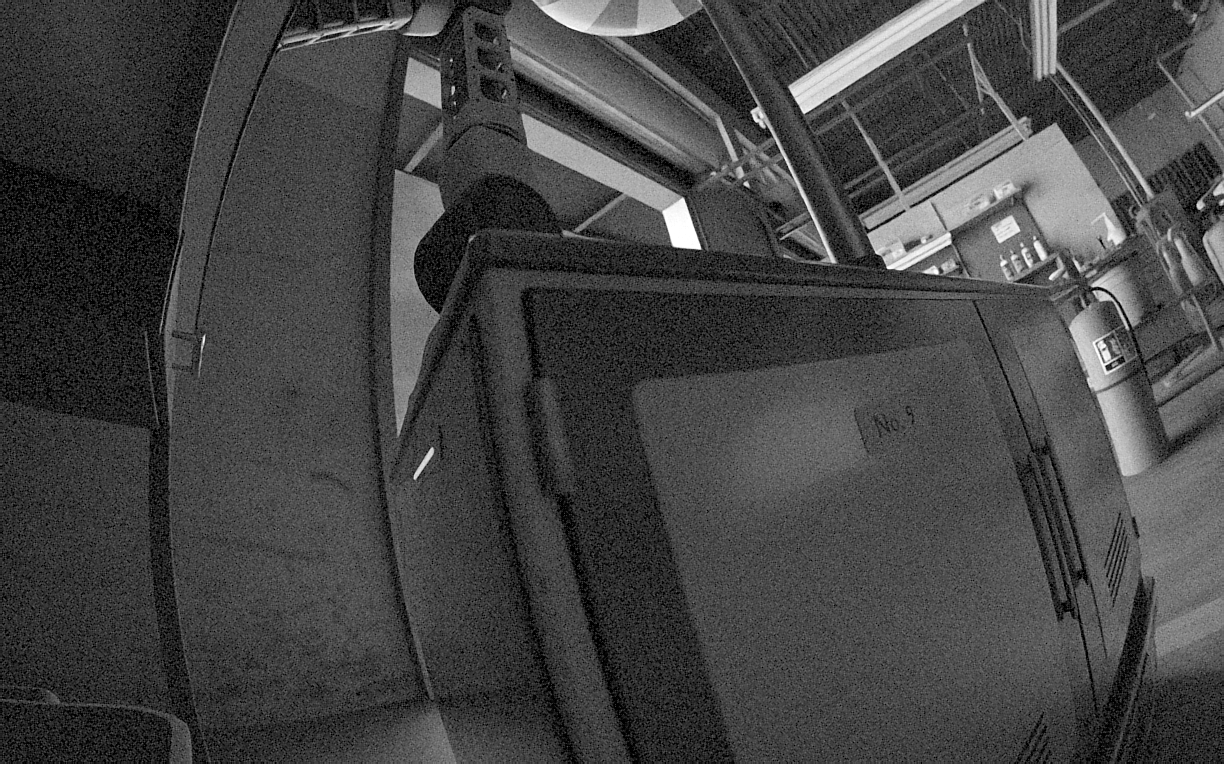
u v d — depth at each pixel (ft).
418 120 12.431
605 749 0.291
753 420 0.560
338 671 3.086
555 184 16.596
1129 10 23.431
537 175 15.942
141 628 1.874
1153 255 7.686
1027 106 32.398
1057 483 0.980
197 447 3.191
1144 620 0.974
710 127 14.538
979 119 15.082
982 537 0.682
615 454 0.454
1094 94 32.417
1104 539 1.028
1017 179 11.432
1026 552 0.738
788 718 0.363
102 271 0.811
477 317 0.510
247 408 3.827
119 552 2.069
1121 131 36.621
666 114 12.674
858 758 0.357
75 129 0.675
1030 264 10.344
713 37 20.475
